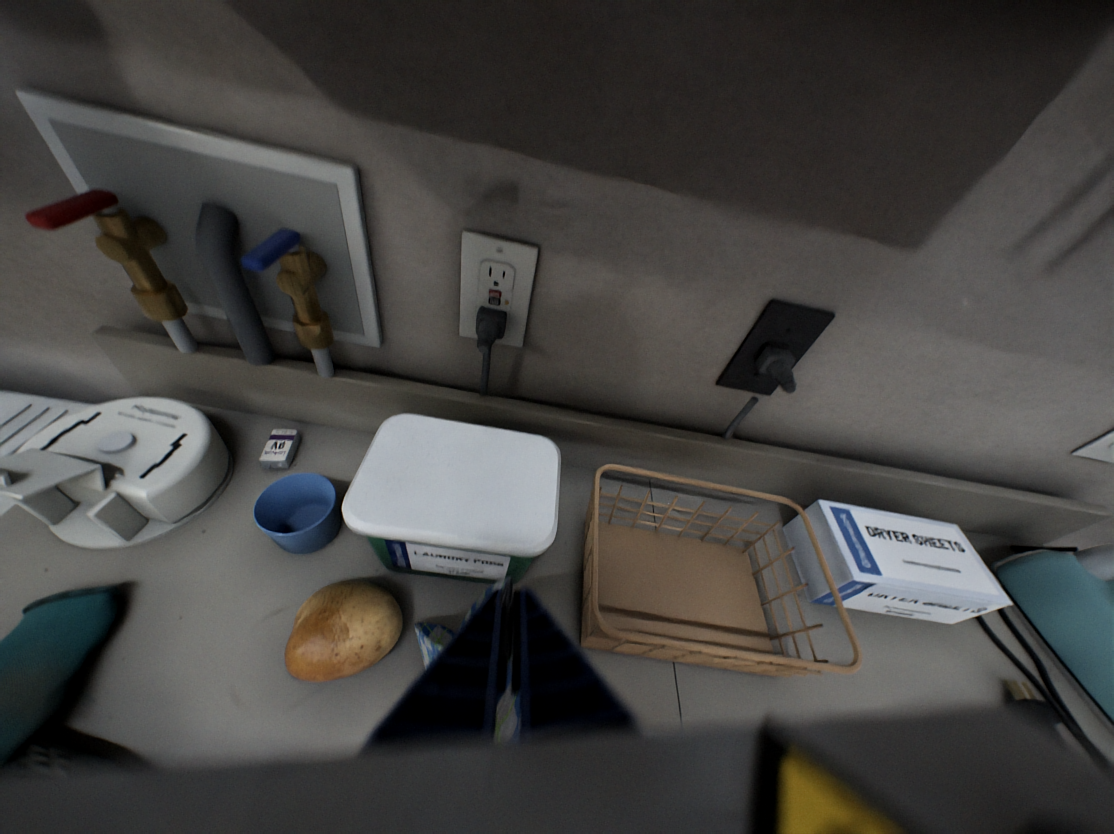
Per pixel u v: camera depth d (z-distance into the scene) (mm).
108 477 342
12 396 489
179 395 463
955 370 435
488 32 260
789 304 384
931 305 382
